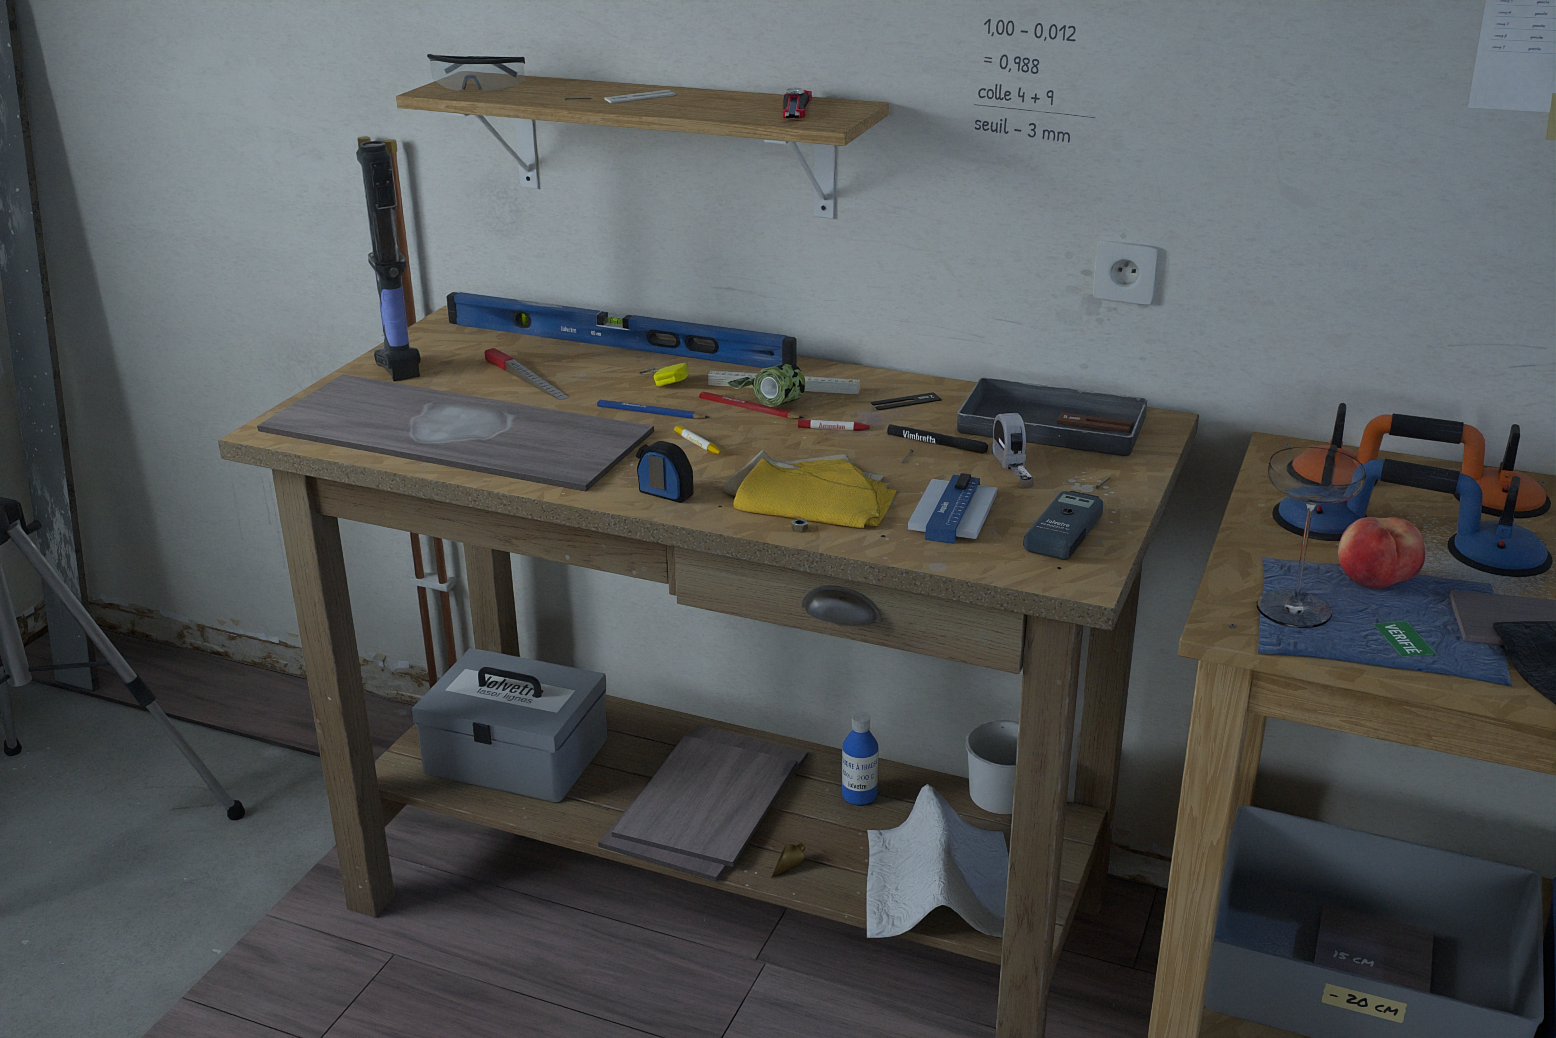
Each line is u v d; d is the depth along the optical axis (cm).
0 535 256.3
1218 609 184.5
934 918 230.1
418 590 300.2
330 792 253.7
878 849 243.3
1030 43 216.1
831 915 232.3
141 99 278.6
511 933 259.8
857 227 237.5
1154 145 215.7
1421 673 172.3
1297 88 205.7
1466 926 227.9
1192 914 198.2
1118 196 220.6
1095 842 245.3
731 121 218.1
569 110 225.8
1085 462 214.5
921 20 220.4
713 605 207.0
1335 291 215.0
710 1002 245.9
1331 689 178.2
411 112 258.6
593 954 255.4
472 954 255.7
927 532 195.2
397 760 265.0
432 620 306.7
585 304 261.9
